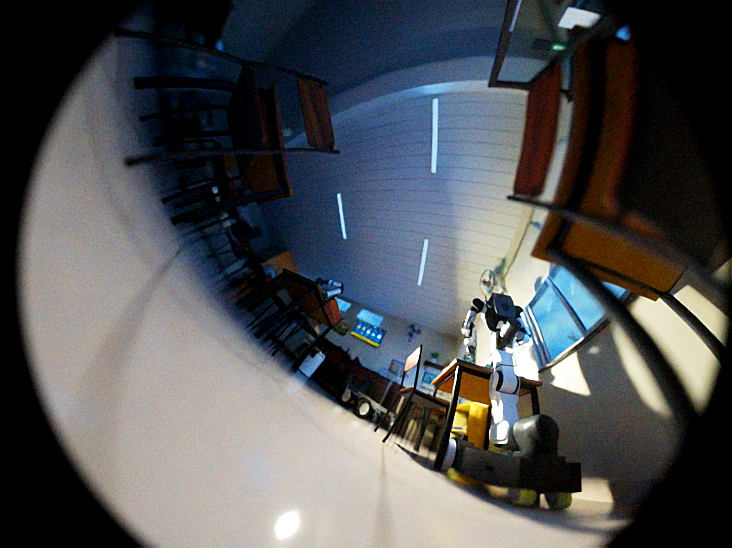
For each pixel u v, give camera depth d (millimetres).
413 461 406
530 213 1192
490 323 1001
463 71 723
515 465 154
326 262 4744
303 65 1372
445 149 1610
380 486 130
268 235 6245
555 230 274
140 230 95
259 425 126
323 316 1618
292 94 1899
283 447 117
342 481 109
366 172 2427
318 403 616
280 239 5808
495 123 1065
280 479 61
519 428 281
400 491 128
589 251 202
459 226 2146
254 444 85
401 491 129
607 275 185
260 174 830
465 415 1316
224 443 56
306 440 180
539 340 847
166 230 233
